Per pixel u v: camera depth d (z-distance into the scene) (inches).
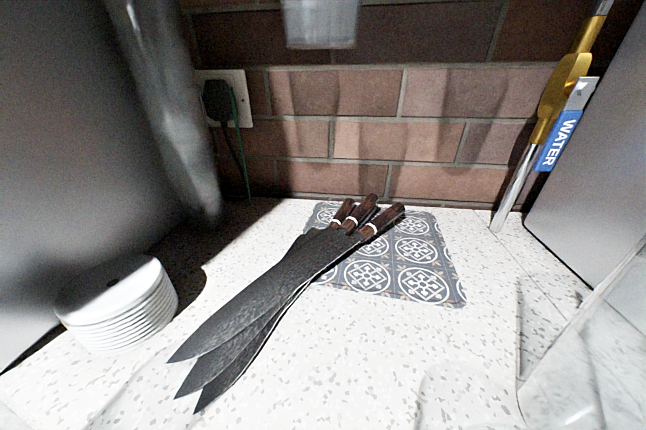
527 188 16.45
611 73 10.13
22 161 7.79
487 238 13.90
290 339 8.69
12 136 7.53
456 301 10.01
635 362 7.91
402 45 13.31
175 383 7.48
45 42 8.16
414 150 16.21
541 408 6.84
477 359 8.03
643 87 8.96
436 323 9.20
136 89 11.65
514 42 12.56
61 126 8.77
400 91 14.50
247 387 7.37
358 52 13.77
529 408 6.85
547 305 9.87
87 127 9.62
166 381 7.53
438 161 16.36
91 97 9.70
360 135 16.20
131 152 11.62
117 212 11.12
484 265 11.95
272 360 8.06
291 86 15.22
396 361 8.00
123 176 11.29
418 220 15.56
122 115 11.04
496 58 13.01
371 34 13.25
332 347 8.42
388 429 6.47
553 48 12.46
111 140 10.62
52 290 8.84
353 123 15.86
